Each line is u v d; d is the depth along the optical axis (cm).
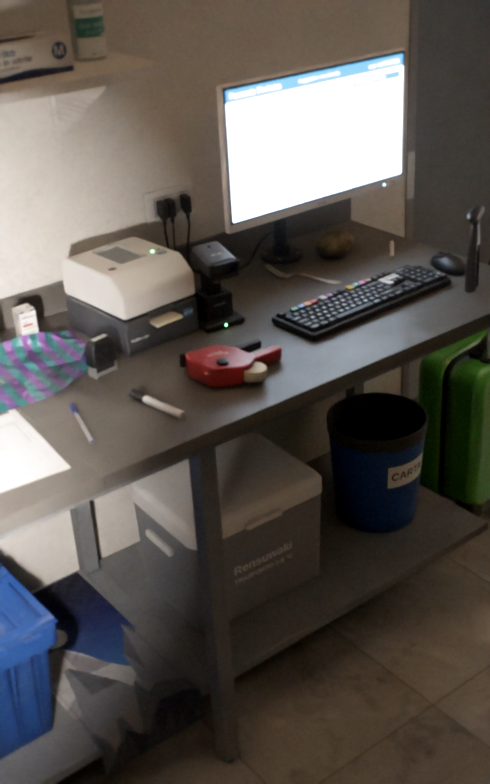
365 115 239.8
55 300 234.3
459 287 237.2
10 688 202.4
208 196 252.8
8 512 164.6
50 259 231.8
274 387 198.0
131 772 229.9
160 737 219.2
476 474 289.8
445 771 225.7
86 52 205.4
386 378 320.2
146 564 253.3
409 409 273.8
